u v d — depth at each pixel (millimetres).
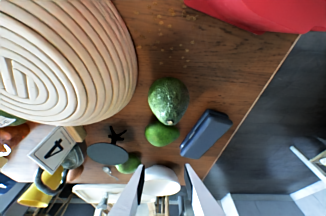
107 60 141
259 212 2476
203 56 192
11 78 128
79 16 116
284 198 2780
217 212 78
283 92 1090
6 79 128
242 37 176
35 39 105
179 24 165
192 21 163
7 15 96
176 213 2794
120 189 574
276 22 103
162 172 354
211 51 187
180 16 160
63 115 162
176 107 149
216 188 2561
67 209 2687
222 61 197
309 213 2432
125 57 161
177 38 176
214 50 186
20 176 453
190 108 258
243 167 1982
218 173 2111
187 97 169
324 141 1559
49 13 105
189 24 165
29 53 112
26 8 99
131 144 335
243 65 201
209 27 168
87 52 126
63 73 125
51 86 134
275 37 176
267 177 2238
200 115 271
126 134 309
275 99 1137
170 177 349
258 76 214
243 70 207
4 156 367
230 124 239
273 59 196
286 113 1249
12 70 124
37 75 127
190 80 217
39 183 242
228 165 1933
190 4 148
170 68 203
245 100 246
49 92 139
